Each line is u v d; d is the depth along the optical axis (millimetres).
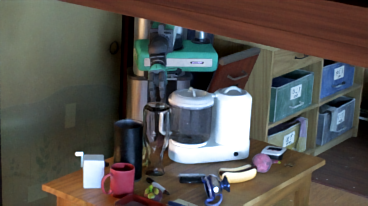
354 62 668
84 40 4282
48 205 4339
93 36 4328
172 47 3656
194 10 747
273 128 5164
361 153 5489
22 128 4079
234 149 3351
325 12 674
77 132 4392
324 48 681
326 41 679
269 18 705
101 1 808
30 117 4105
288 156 3437
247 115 3334
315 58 5066
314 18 681
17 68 3969
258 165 3232
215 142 3363
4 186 4067
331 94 5418
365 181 5064
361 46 662
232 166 3315
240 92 3358
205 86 4763
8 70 3928
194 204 2968
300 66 4952
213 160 3336
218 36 4847
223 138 3338
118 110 4609
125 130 3063
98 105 4474
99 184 3060
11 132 4028
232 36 730
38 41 4037
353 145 5619
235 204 2993
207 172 3249
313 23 682
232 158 3361
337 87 5455
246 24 719
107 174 2970
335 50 676
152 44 3476
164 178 3178
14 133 4045
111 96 4539
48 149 4251
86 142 4463
